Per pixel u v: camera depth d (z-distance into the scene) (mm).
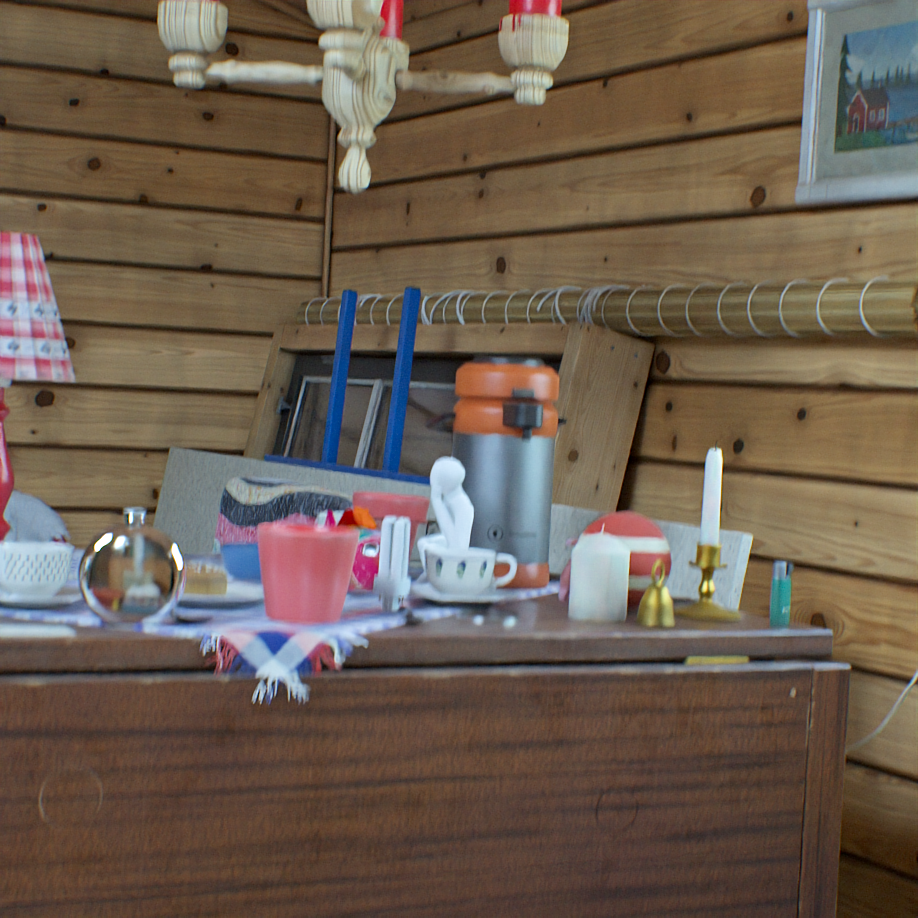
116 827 1876
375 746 1994
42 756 1839
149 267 4647
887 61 3004
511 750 2065
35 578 2063
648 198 3589
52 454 4551
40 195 4522
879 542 3000
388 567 2239
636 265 3618
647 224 3621
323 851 1974
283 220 4779
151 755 1887
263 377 4712
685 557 2754
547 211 3907
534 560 2557
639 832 2143
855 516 3051
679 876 2169
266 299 4766
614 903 2133
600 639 2147
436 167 4339
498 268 4076
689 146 3479
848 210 3095
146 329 4653
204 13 2503
